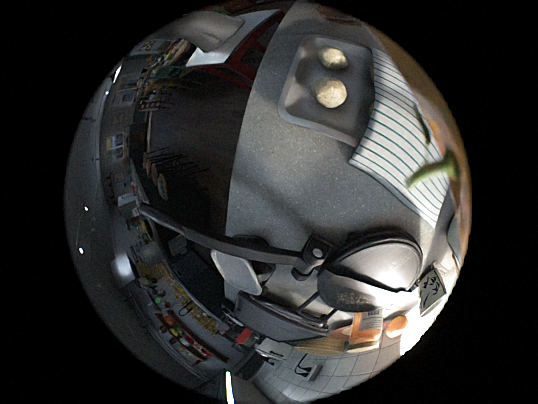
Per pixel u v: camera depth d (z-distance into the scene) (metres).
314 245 0.154
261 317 0.300
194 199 1.655
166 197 1.178
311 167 0.163
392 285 0.103
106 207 2.273
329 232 0.177
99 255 0.709
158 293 1.606
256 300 0.261
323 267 0.148
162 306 1.565
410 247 0.082
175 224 0.146
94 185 1.165
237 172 0.225
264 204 0.218
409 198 0.092
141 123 2.747
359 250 0.124
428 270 0.071
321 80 0.088
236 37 0.156
